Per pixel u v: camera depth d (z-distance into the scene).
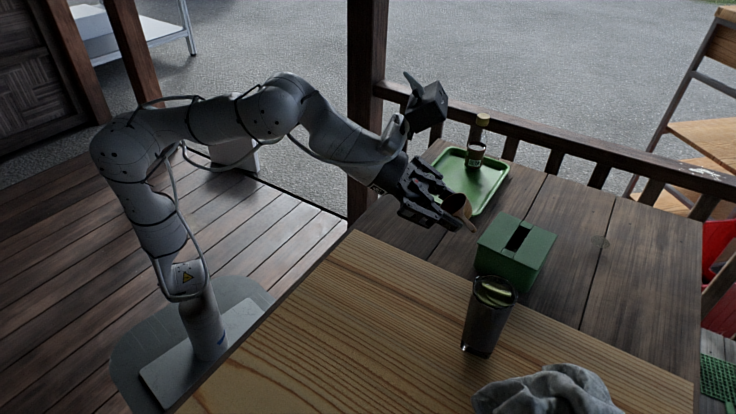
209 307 1.068
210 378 0.704
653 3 5.559
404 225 1.009
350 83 1.505
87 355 1.534
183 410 0.663
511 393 0.667
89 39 3.319
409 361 0.737
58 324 1.629
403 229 0.998
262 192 2.288
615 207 1.084
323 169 2.469
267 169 2.453
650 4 5.518
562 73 3.682
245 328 1.278
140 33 2.147
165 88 3.236
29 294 1.733
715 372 1.067
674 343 0.782
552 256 0.944
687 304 0.852
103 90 3.176
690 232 1.019
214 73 3.480
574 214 1.058
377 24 1.361
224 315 1.311
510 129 1.296
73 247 1.939
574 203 1.092
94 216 2.103
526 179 1.169
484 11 5.105
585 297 0.858
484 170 1.190
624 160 1.168
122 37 2.109
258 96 0.577
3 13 2.273
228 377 0.706
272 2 5.151
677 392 0.710
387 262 0.914
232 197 2.248
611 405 0.681
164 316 1.315
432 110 0.547
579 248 0.966
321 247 1.980
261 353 0.741
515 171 1.198
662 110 3.177
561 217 1.048
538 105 3.192
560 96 3.323
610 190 2.388
